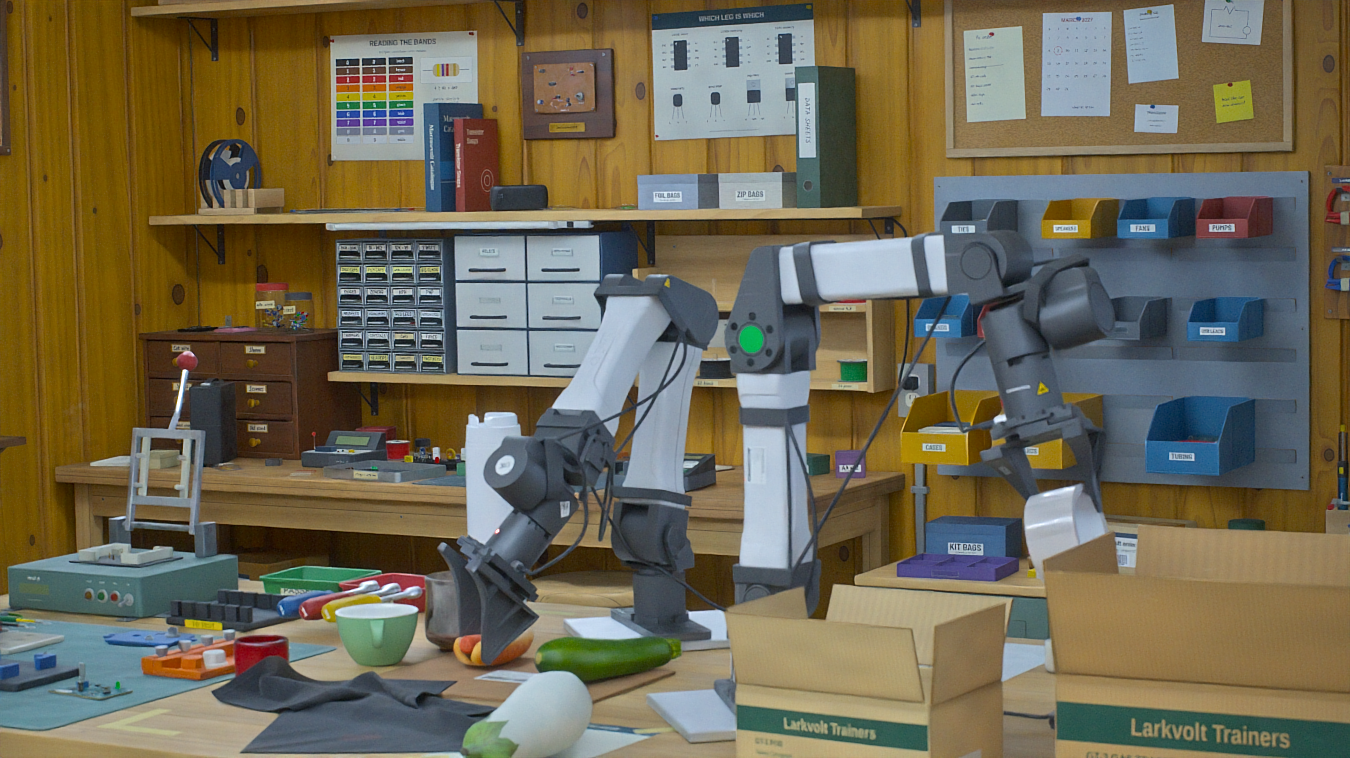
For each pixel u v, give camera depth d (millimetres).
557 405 3004
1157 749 2193
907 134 5566
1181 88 5254
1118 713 2206
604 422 2925
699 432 5868
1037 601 5073
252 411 6157
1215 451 5024
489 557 2892
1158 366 5322
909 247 2528
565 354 5829
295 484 5727
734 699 2659
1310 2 5125
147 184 6359
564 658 2807
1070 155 5396
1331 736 2124
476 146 5961
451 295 6019
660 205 5688
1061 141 5387
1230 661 2148
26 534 6018
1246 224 5031
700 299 3119
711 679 2884
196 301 6530
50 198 6065
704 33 5781
